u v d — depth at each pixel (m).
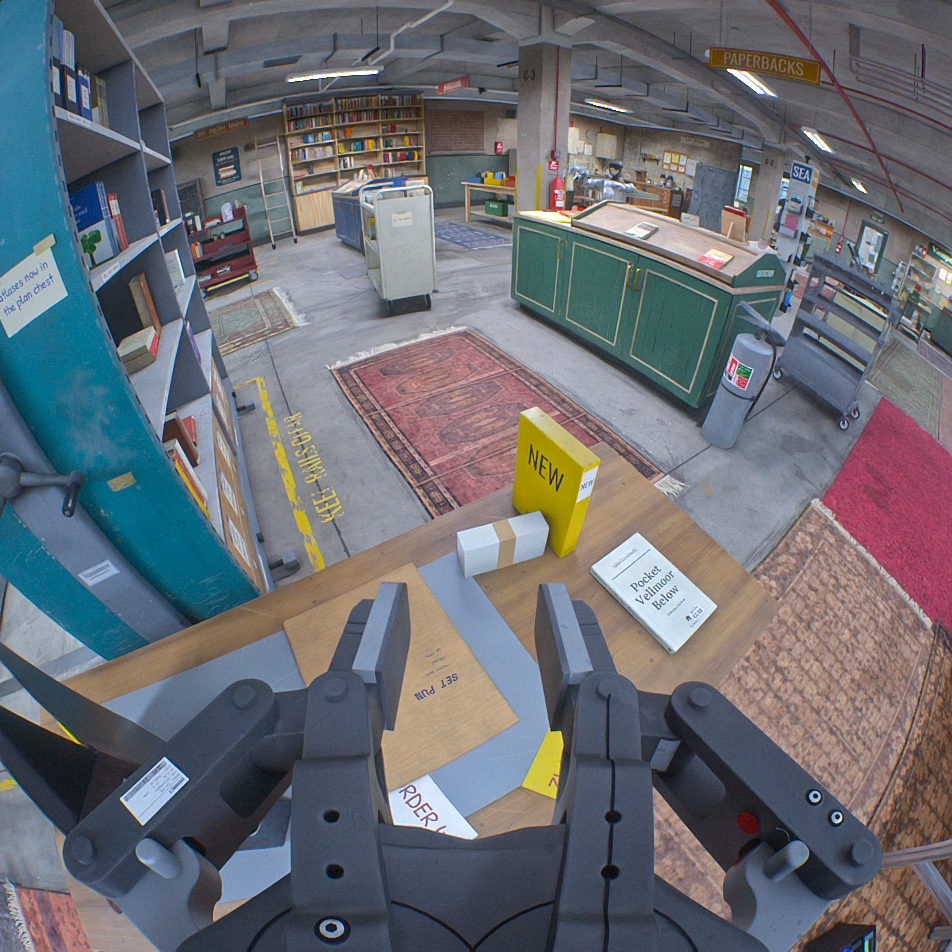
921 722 0.760
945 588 1.174
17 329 0.336
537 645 0.112
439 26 2.940
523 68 2.705
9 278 0.280
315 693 0.069
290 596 0.556
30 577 0.552
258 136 4.823
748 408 1.787
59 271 0.347
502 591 0.572
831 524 1.566
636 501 0.692
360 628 0.096
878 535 1.489
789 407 2.307
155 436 0.661
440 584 0.579
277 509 1.668
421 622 0.530
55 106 0.179
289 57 2.244
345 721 0.063
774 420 2.182
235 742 0.054
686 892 0.627
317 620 0.526
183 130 3.923
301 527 1.599
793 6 0.703
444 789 0.377
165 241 1.514
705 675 0.463
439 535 0.643
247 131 4.639
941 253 4.568
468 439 1.987
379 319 3.072
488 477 1.803
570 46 2.432
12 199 0.209
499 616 0.543
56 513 0.521
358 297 3.488
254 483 1.780
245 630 0.510
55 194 0.266
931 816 0.443
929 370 3.553
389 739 0.415
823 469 1.860
